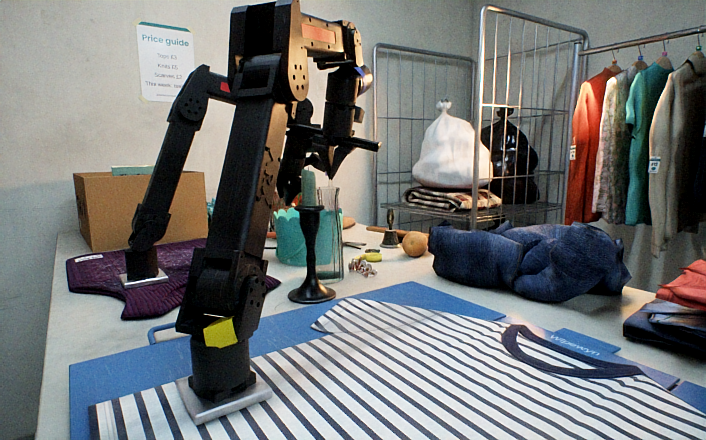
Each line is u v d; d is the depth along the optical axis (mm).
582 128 1607
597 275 693
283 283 894
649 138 1395
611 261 696
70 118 1519
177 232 1335
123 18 1565
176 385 468
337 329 627
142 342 626
